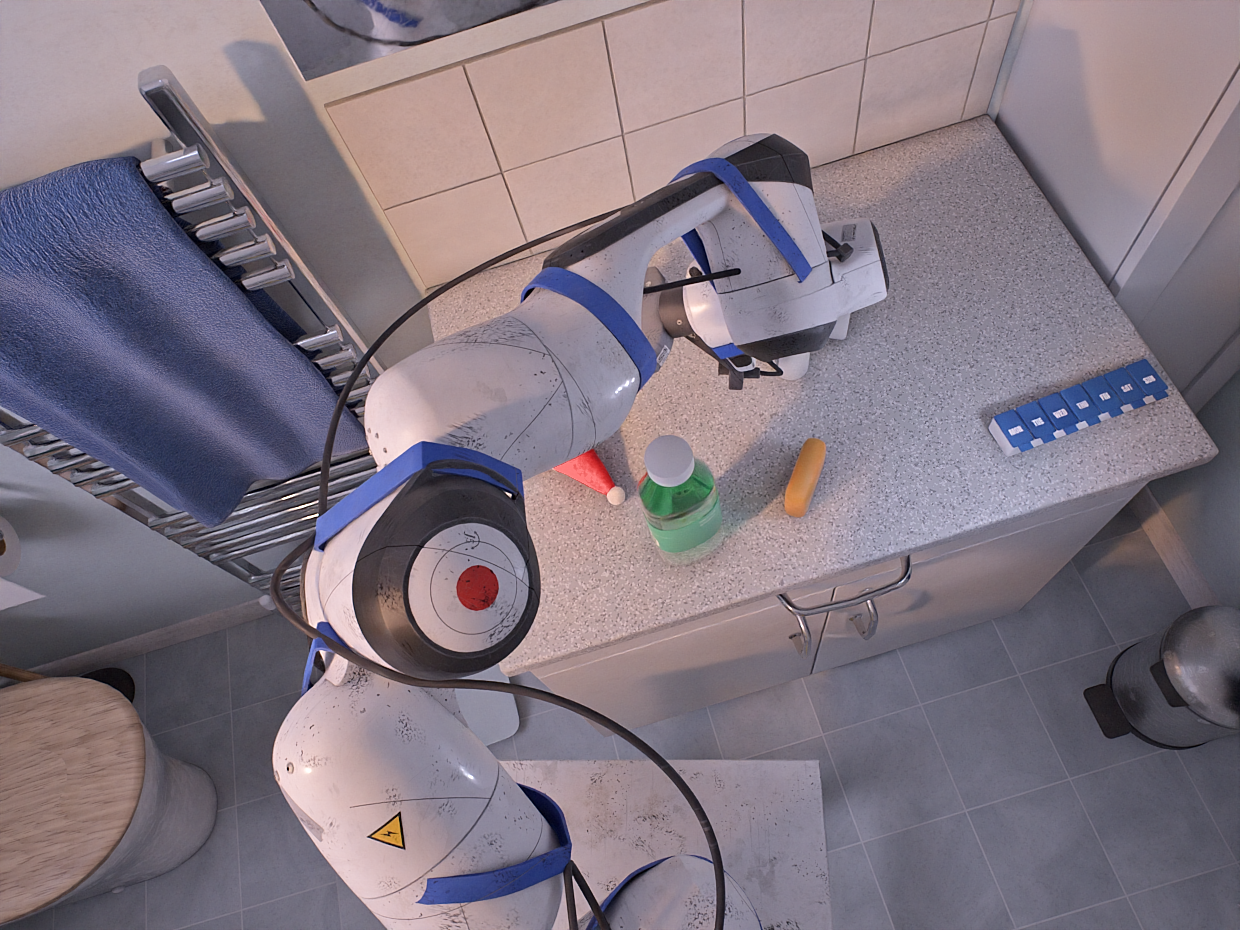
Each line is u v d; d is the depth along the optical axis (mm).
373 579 429
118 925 1681
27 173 862
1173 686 1356
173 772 1611
